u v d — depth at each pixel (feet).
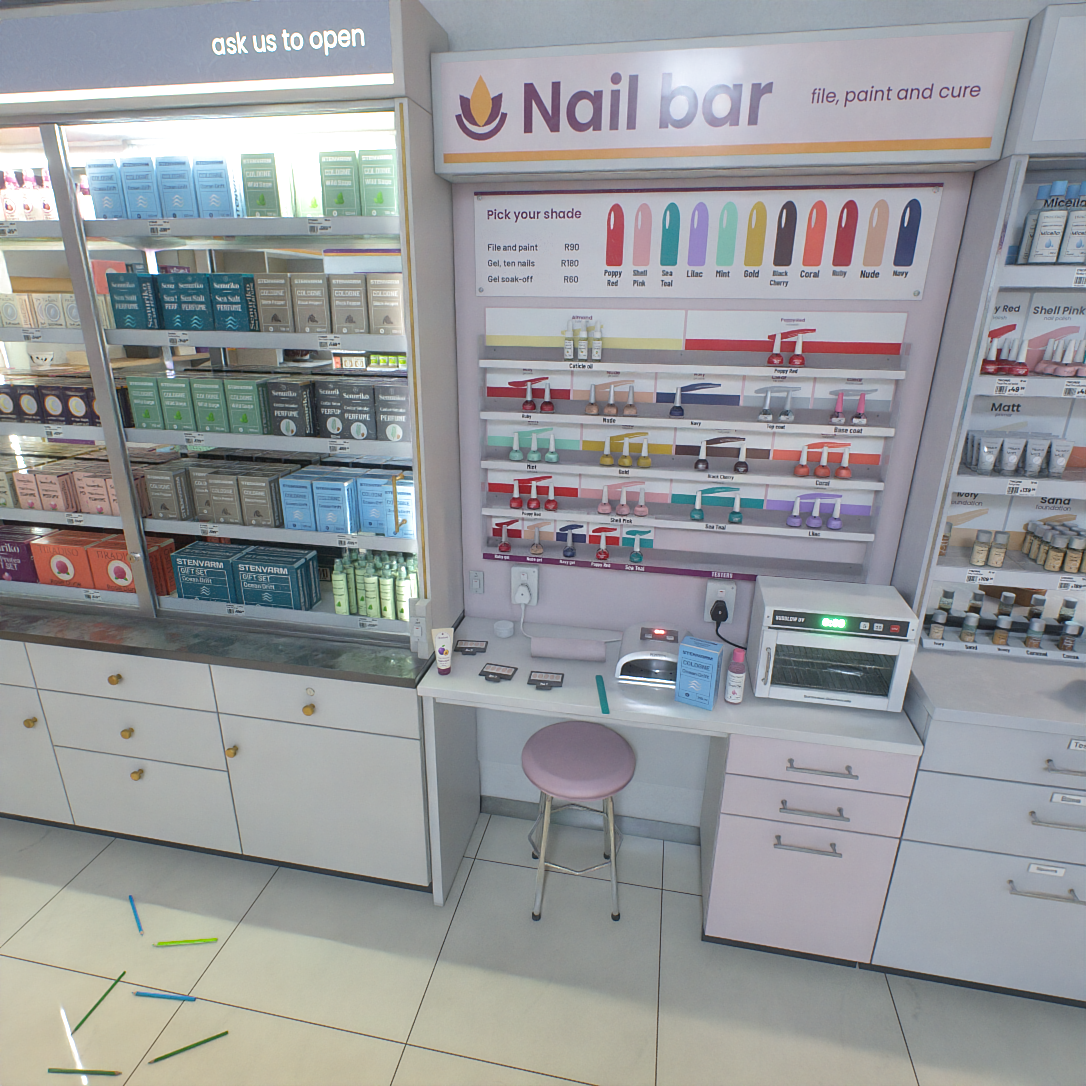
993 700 4.966
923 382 5.413
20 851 7.289
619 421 5.797
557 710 5.499
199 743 6.450
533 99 4.917
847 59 4.484
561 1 5.140
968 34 4.321
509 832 7.619
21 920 6.484
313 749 6.196
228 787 6.570
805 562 6.081
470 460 6.380
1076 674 5.329
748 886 5.755
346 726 6.030
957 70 4.392
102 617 6.699
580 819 7.650
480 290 5.822
